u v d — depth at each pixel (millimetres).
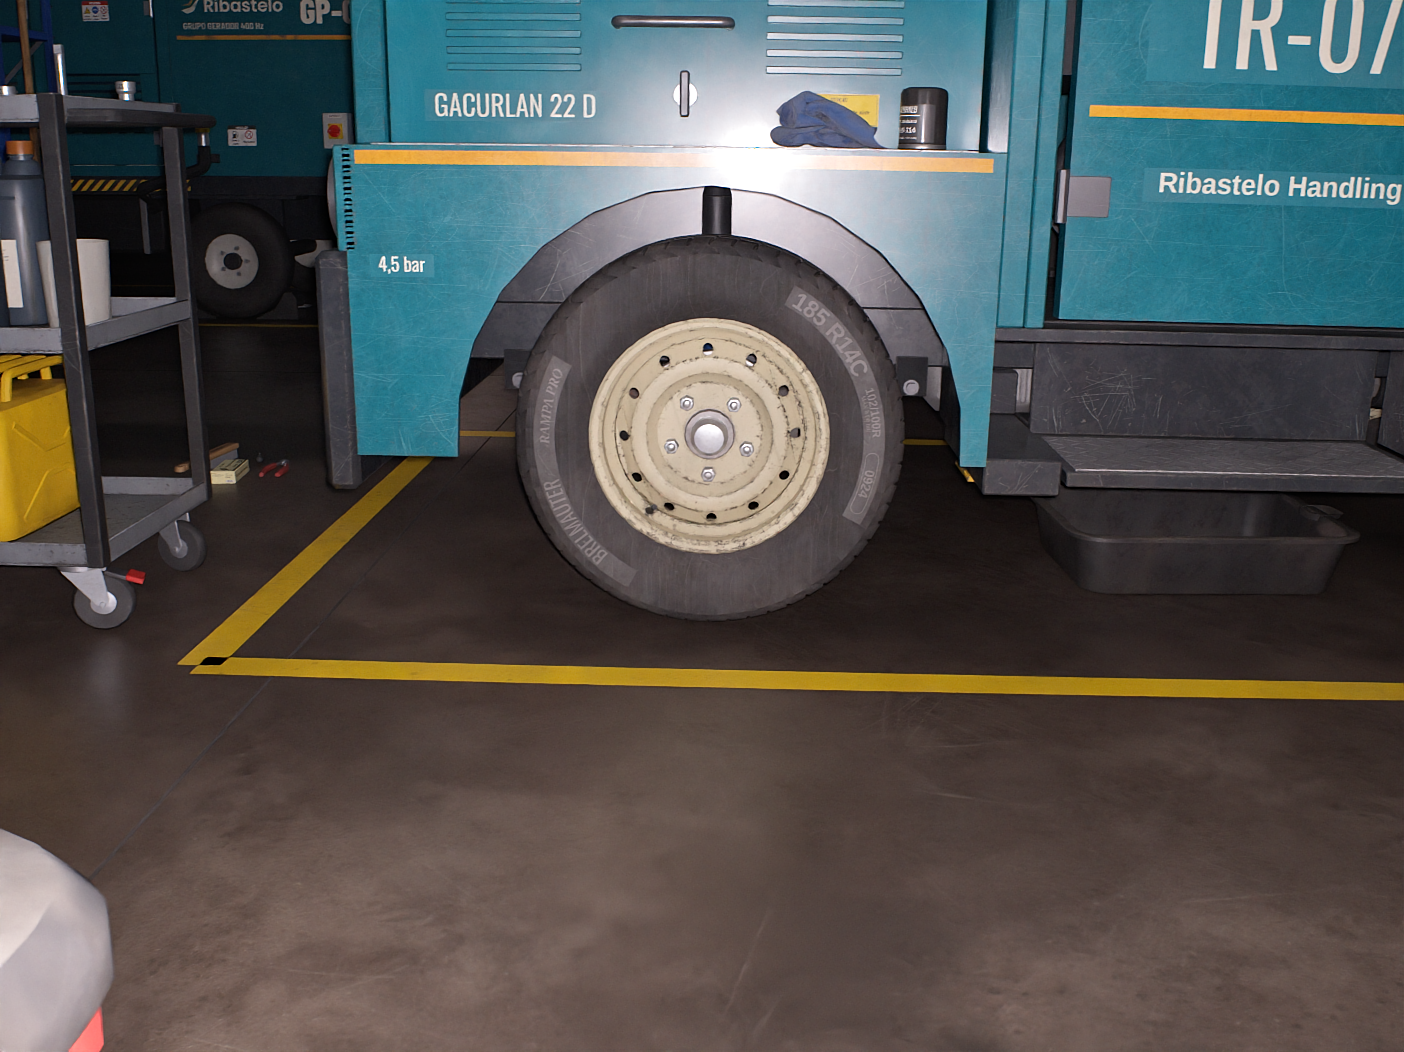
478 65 2119
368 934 1327
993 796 1640
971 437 2061
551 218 1986
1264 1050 1167
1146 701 1935
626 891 1416
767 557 2162
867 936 1339
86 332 1989
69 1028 303
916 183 1959
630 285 2042
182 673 1982
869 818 1582
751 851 1503
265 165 5913
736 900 1402
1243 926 1361
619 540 2158
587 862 1473
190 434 2432
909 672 2034
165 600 2302
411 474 3227
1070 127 1958
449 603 2313
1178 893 1423
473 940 1322
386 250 2005
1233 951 1317
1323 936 1343
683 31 2105
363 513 2874
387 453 2091
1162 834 1550
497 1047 1162
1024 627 2237
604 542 2155
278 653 2069
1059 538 2529
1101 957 1307
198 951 1291
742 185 1966
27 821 1533
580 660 2063
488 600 2331
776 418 2133
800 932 1345
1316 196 1956
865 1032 1190
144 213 6225
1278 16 1889
